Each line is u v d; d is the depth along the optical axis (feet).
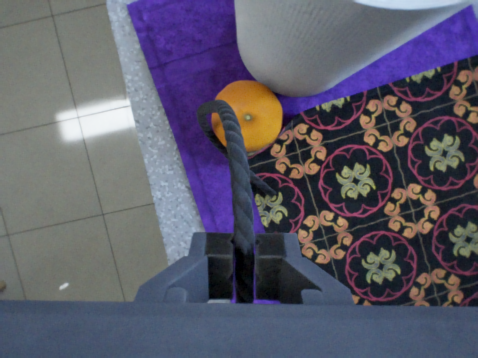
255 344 0.257
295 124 1.124
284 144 1.138
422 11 0.383
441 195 1.150
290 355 0.249
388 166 1.143
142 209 4.202
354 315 0.283
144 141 1.159
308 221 1.157
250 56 0.917
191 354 0.249
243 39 0.860
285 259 0.396
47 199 4.197
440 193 1.150
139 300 0.332
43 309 0.286
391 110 1.129
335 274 1.172
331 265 1.169
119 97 4.098
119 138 4.136
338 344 0.257
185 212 1.177
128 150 4.146
